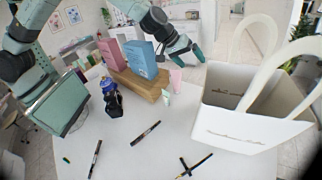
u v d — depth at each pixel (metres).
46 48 1.838
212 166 0.156
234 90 0.219
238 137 0.126
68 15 2.117
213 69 0.228
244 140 0.121
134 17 0.266
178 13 1.634
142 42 0.366
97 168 0.191
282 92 0.110
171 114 0.335
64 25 2.098
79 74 0.603
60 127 0.235
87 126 0.334
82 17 2.463
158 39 0.304
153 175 0.172
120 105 0.394
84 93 0.389
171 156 0.210
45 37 1.766
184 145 0.229
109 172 0.183
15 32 0.127
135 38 2.166
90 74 0.755
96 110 0.411
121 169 0.192
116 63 0.474
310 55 0.468
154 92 0.381
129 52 0.397
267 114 0.142
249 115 0.092
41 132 0.889
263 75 0.063
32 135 0.809
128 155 0.229
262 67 0.061
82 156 0.221
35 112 0.169
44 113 0.196
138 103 0.414
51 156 0.609
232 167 0.134
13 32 0.123
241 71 0.185
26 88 0.172
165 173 0.172
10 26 0.117
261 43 1.418
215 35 2.323
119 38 2.806
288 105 0.086
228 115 0.114
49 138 0.822
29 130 0.794
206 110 0.133
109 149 0.249
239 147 0.142
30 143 0.680
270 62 0.054
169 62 2.019
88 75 0.747
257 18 0.116
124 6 0.239
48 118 0.204
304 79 0.577
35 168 0.414
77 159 0.209
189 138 0.244
